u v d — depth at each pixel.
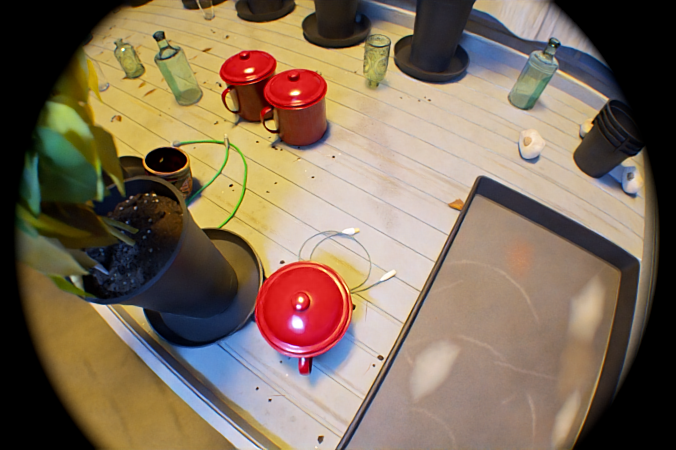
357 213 0.562
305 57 0.789
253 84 0.578
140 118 0.700
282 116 0.561
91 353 1.139
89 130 0.153
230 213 0.569
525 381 0.420
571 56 1.278
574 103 0.710
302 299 0.340
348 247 0.531
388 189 0.586
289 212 0.566
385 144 0.638
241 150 0.638
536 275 0.496
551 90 0.731
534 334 0.452
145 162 0.486
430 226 0.551
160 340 0.462
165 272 0.271
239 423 0.385
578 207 0.562
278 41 0.832
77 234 0.173
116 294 0.285
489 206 0.560
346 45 0.802
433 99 0.703
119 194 0.329
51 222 0.153
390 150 0.635
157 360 0.406
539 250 0.517
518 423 0.394
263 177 0.604
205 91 0.735
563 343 0.443
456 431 0.395
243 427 0.381
